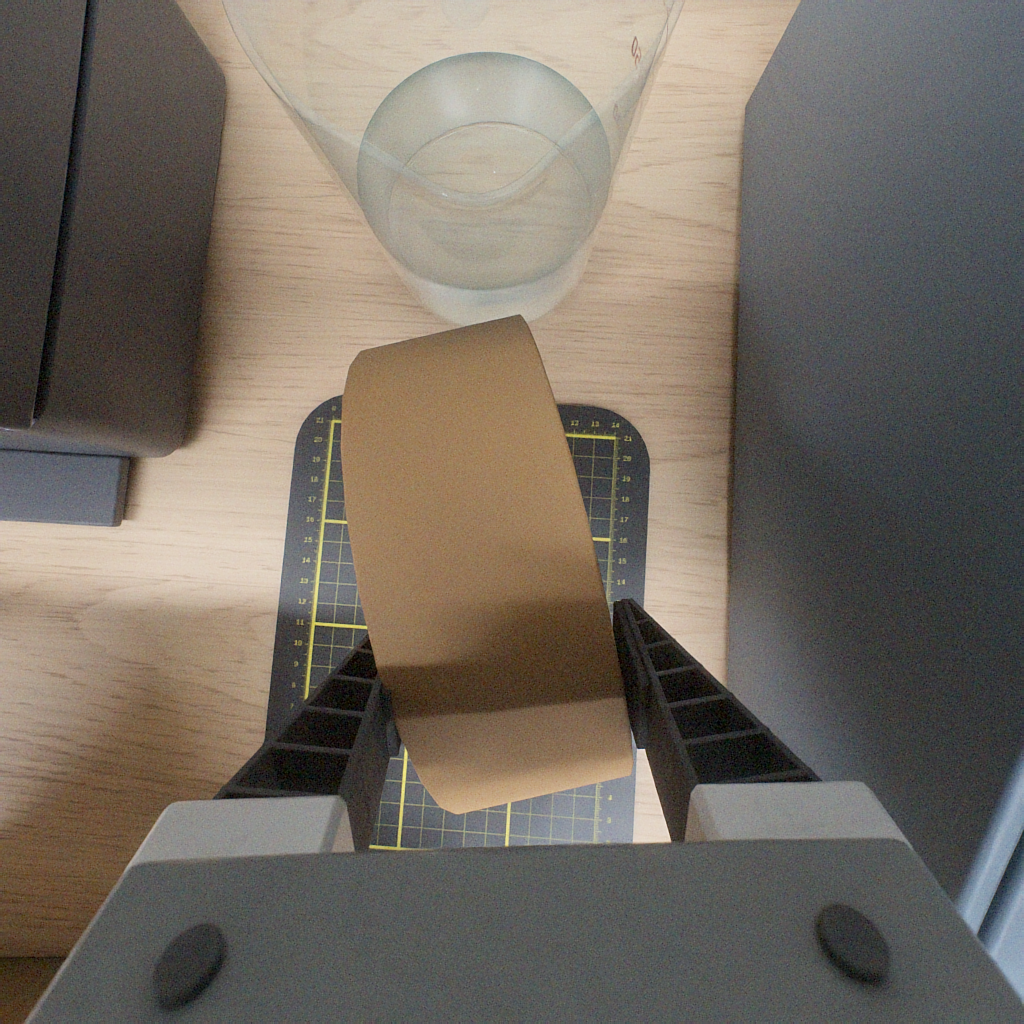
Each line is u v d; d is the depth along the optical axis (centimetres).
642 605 25.7
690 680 11.6
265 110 28.8
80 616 26.6
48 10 18.3
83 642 26.5
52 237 18.7
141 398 23.2
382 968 5.4
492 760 12.2
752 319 24.3
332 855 6.5
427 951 5.5
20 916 25.4
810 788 8.4
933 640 12.5
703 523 26.2
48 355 18.9
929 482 12.9
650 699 11.3
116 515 25.9
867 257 16.0
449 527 11.3
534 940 5.6
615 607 13.9
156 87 23.1
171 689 26.1
